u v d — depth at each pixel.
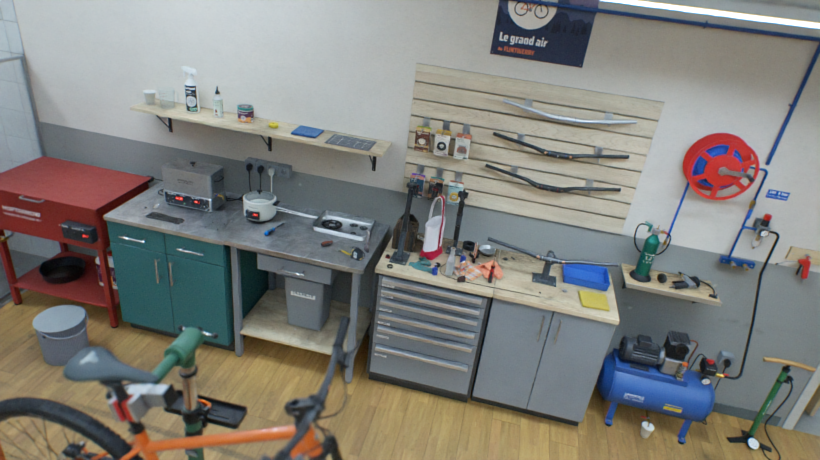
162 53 3.486
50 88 3.772
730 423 3.695
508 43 3.024
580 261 3.156
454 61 3.129
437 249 3.370
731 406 3.724
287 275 3.521
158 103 3.548
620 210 3.286
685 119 3.008
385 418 3.390
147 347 3.700
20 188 3.496
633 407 3.719
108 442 1.801
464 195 3.215
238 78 3.451
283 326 3.699
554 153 3.148
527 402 3.423
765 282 3.313
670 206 3.232
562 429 3.476
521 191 3.364
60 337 3.380
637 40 2.889
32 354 3.537
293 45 3.285
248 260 3.684
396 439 3.261
